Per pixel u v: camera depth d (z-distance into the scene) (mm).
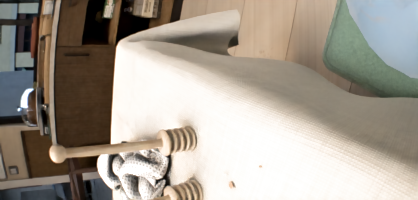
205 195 184
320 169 108
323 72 849
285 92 174
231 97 161
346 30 332
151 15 1543
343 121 129
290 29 952
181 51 291
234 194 158
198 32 390
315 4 847
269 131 133
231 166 160
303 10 893
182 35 381
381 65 291
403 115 154
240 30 1177
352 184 94
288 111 134
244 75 198
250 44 1131
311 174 112
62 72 1176
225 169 165
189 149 192
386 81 287
